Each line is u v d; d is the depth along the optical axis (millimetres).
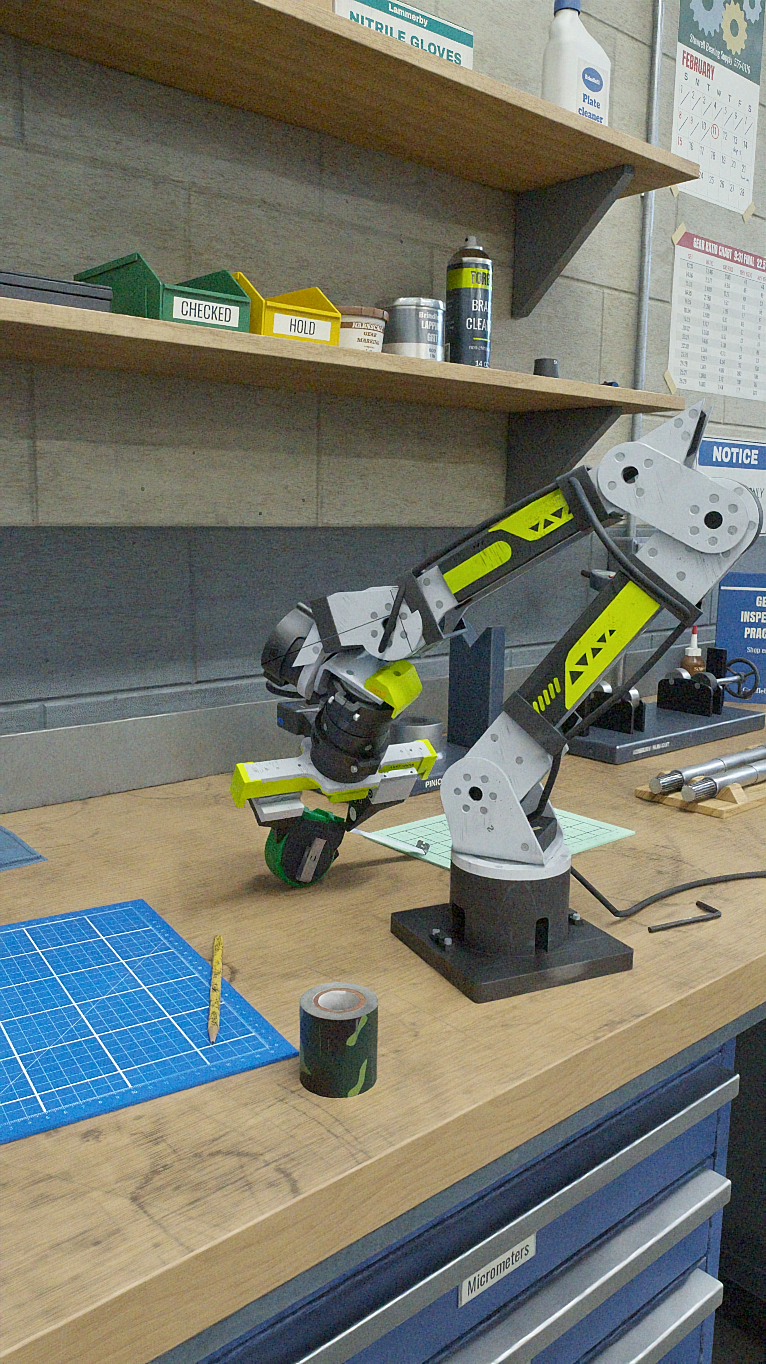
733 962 804
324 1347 583
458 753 1375
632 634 714
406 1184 574
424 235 1488
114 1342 459
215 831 1106
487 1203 704
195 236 1251
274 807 868
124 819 1143
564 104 1465
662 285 1871
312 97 1227
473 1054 662
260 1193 525
